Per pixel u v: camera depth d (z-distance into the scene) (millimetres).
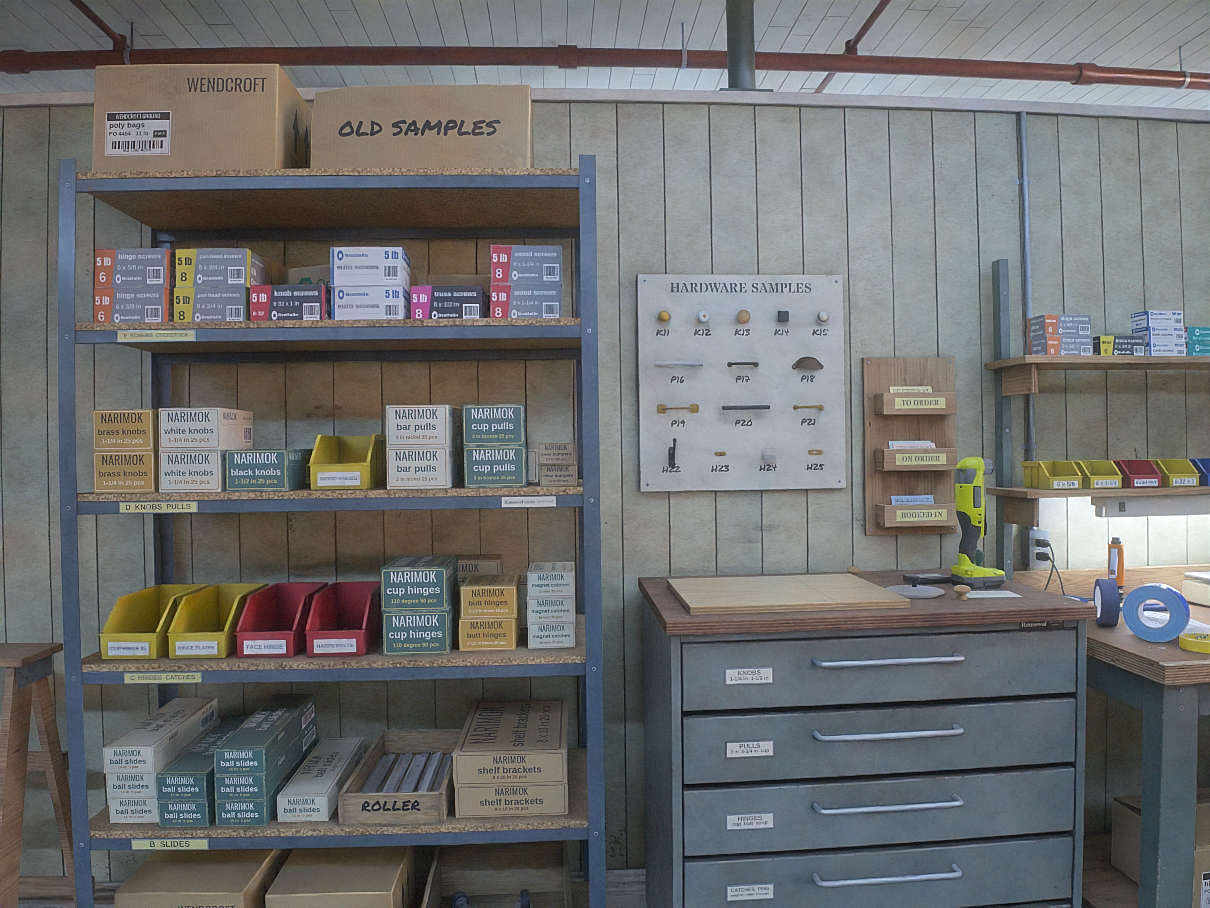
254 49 3181
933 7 3196
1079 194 2317
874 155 2278
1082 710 1714
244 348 2047
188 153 1732
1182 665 1572
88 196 2144
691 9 3215
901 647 1688
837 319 2251
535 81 3852
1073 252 2315
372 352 2141
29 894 1960
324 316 1779
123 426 1732
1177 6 3128
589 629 1748
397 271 1797
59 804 1885
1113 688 1767
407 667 1728
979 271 2299
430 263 2202
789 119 2263
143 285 1748
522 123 1777
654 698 1951
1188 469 2140
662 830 1822
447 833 1733
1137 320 2177
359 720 2190
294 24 3260
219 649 1740
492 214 2039
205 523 2165
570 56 3249
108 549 2149
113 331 1689
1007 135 2303
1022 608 1689
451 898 1998
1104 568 2274
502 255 1801
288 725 1890
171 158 1730
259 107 1741
